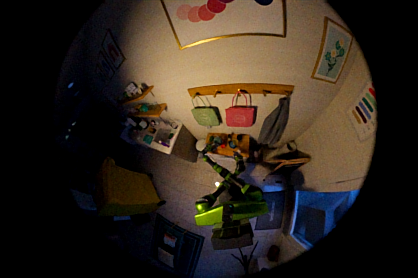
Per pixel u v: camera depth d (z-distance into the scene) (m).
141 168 1.778
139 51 0.436
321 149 0.492
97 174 0.454
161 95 0.858
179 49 0.446
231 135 1.249
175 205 1.127
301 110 0.615
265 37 0.300
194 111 0.872
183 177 1.521
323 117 0.511
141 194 0.865
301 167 0.778
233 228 0.252
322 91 0.375
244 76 0.542
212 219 0.366
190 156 1.484
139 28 0.277
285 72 0.421
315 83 0.367
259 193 0.440
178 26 0.308
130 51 0.420
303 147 0.842
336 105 0.320
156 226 0.736
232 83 0.610
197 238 0.621
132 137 1.364
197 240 0.587
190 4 0.199
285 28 0.207
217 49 0.427
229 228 0.260
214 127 1.207
